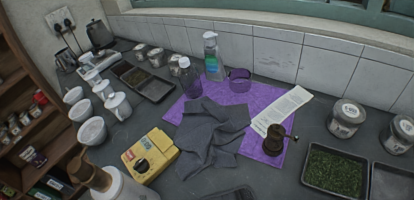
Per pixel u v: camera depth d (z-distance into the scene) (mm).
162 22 689
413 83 261
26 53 624
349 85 377
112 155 346
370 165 250
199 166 310
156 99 505
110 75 671
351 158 268
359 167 251
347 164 263
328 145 312
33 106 615
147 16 739
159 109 469
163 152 328
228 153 311
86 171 137
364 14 335
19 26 571
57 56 682
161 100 498
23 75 526
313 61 404
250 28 459
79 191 873
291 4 439
